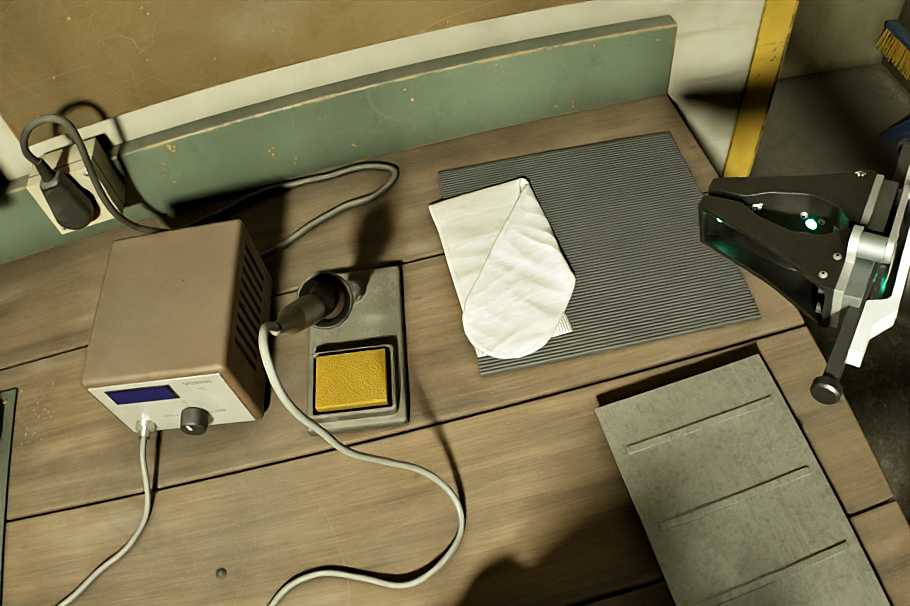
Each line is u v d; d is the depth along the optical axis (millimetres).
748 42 705
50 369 602
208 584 485
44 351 615
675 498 473
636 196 640
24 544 510
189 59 562
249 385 520
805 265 297
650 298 578
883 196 314
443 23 597
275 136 651
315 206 677
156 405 508
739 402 507
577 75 674
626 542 476
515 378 555
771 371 536
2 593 488
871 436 1401
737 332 557
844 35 1935
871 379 1473
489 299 588
